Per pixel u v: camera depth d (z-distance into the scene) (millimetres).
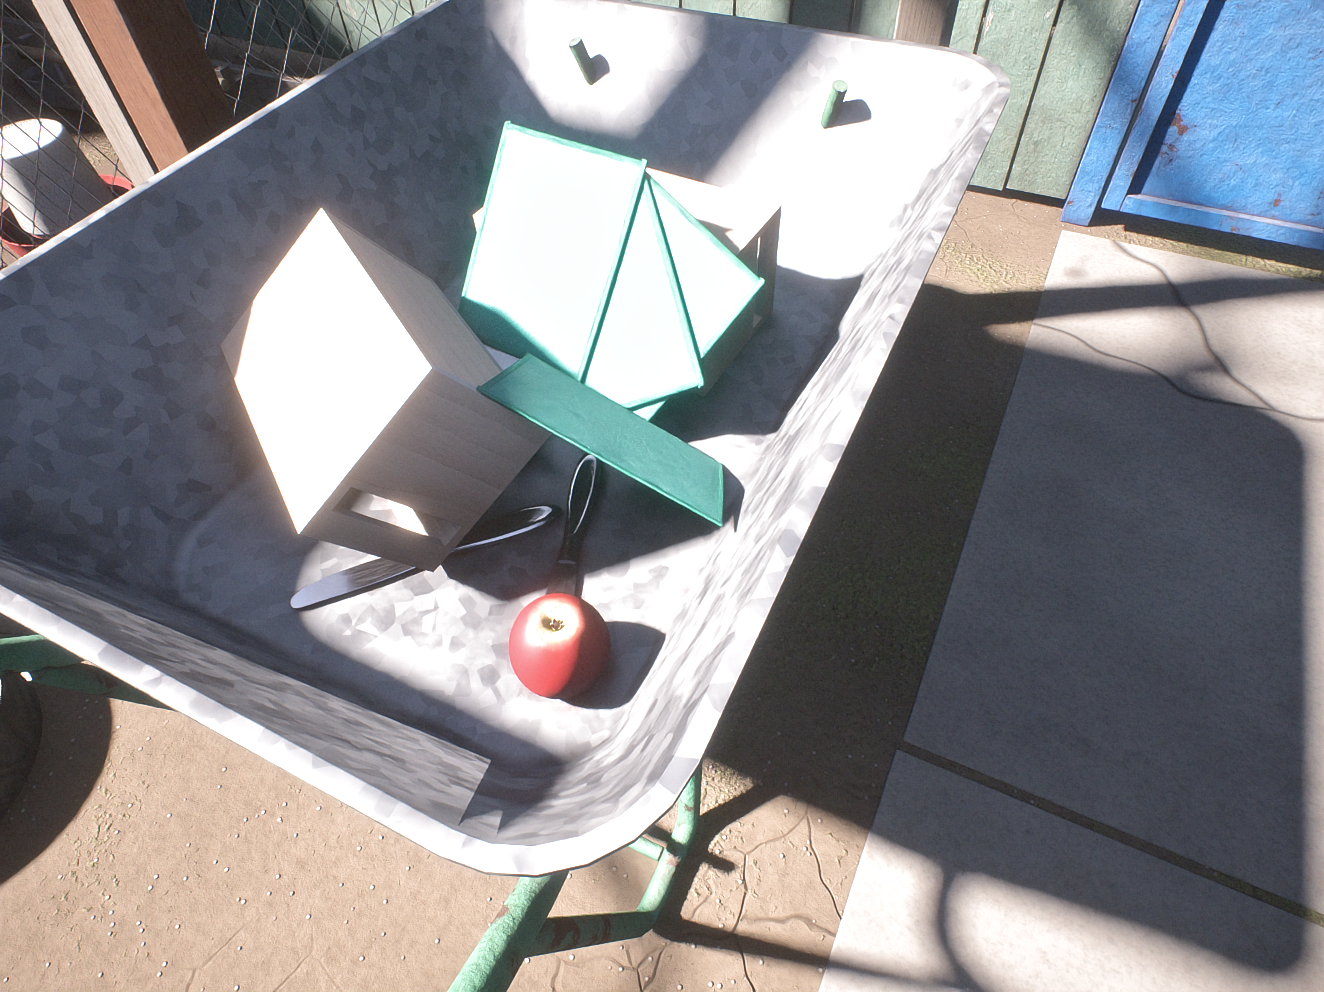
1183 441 1158
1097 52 1335
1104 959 757
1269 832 822
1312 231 1334
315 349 638
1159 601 995
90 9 767
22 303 617
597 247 741
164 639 480
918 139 818
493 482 647
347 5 1932
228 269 739
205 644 527
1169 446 1153
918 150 818
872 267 839
